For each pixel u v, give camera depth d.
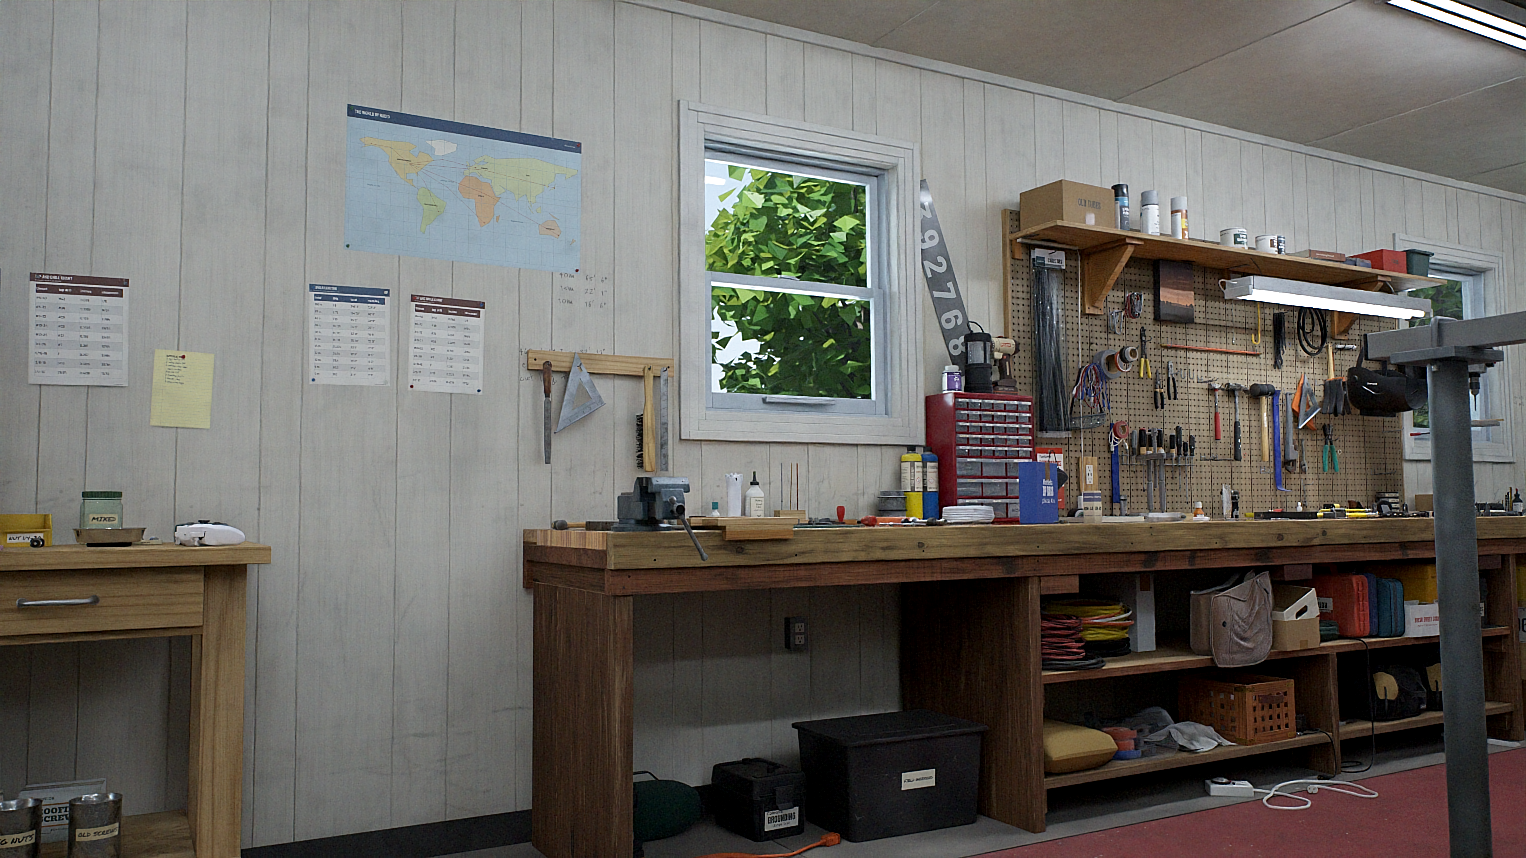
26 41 2.894
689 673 3.676
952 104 4.356
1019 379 4.399
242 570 2.607
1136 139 4.833
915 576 3.262
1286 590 4.219
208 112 3.090
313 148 3.215
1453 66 4.415
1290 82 4.569
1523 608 4.927
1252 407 5.047
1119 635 3.916
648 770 3.586
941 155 4.314
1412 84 4.601
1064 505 4.442
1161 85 4.573
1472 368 5.271
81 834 2.444
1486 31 3.889
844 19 3.947
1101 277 4.536
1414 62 4.372
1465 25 3.834
